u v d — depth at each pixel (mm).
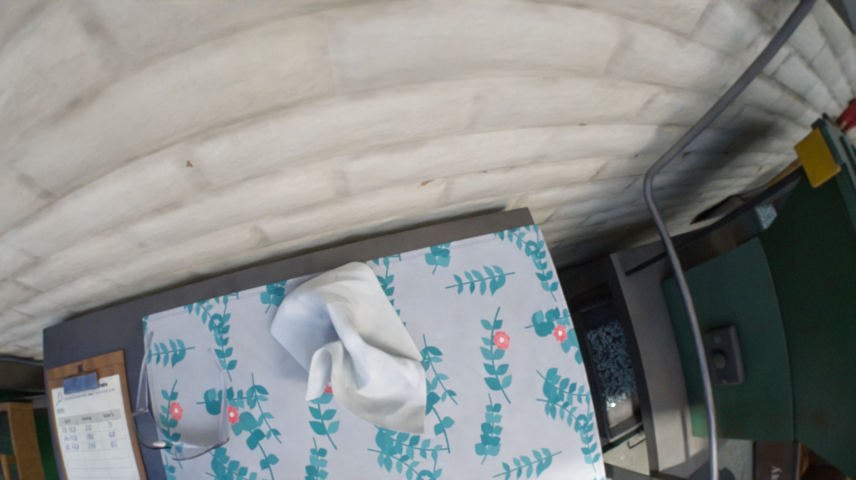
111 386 421
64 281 379
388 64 226
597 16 190
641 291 635
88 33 120
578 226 776
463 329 445
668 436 544
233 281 467
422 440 408
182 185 296
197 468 395
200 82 194
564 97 291
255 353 439
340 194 410
